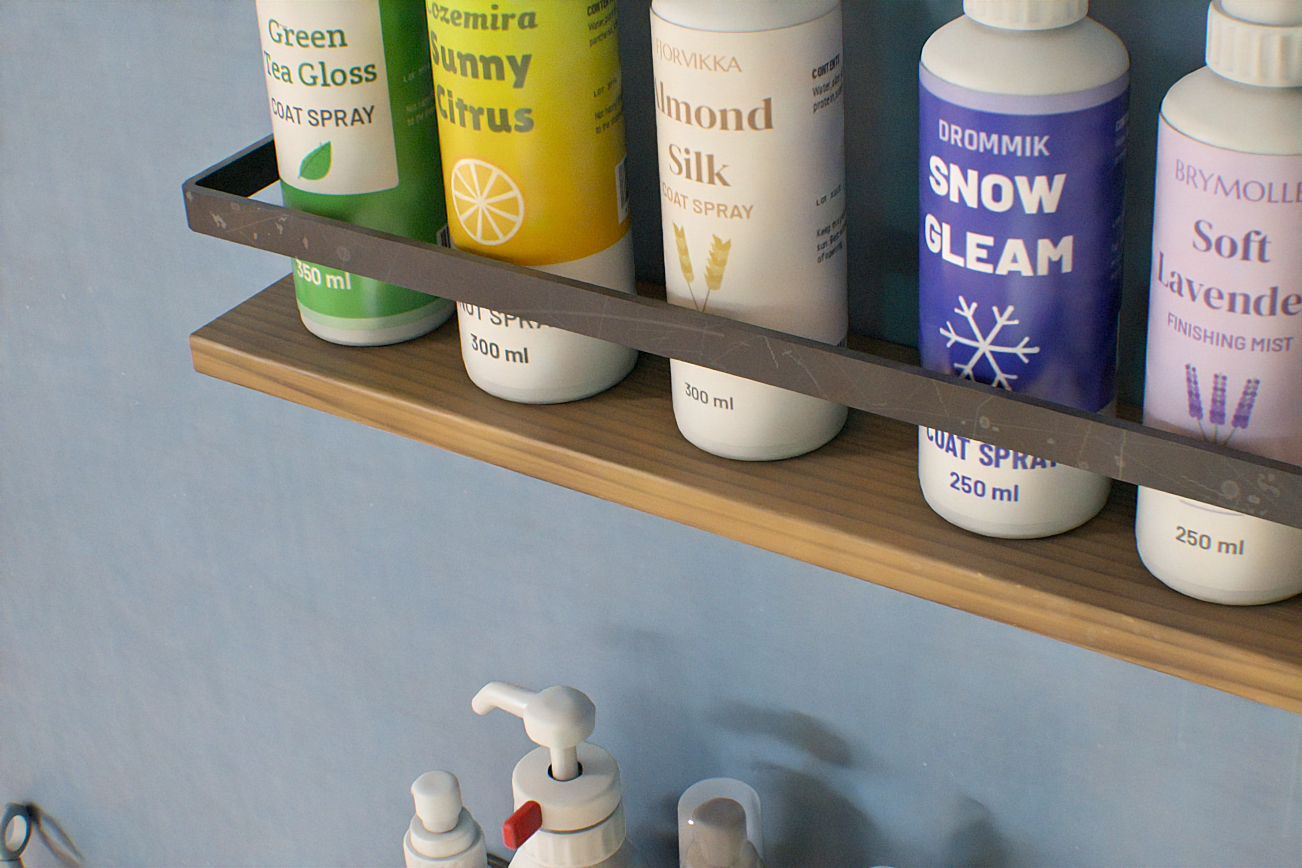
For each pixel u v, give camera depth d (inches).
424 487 32.97
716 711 31.60
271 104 26.44
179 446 35.98
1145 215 24.15
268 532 35.65
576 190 24.69
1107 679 27.36
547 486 31.46
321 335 27.60
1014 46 20.71
